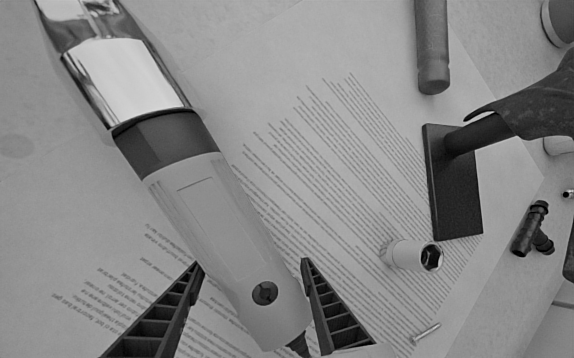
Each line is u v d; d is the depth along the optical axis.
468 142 0.239
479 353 0.286
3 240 0.134
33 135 0.140
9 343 0.133
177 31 0.173
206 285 0.173
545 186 0.360
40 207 0.140
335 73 0.223
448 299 0.269
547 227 0.358
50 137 0.143
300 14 0.212
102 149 0.153
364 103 0.235
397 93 0.252
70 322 0.143
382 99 0.244
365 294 0.226
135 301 0.156
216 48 0.183
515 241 0.312
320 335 0.128
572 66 0.167
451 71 0.288
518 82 0.344
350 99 0.229
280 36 0.204
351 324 0.133
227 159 0.182
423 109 0.266
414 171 0.257
